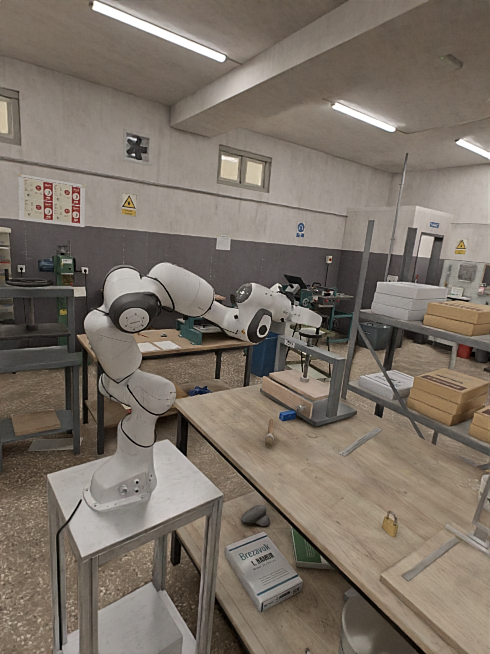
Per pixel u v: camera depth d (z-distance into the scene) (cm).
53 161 429.4
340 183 693.7
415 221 612.8
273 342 460.0
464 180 656.3
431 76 345.2
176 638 131.1
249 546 168.3
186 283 92.8
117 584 175.9
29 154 415.0
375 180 746.0
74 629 154.6
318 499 112.3
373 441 150.0
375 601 82.7
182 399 172.5
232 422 155.0
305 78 316.5
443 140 527.3
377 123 471.8
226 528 184.6
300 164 630.9
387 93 390.2
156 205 508.8
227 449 134.7
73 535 97.8
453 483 126.6
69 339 265.5
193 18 287.9
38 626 154.5
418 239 629.7
